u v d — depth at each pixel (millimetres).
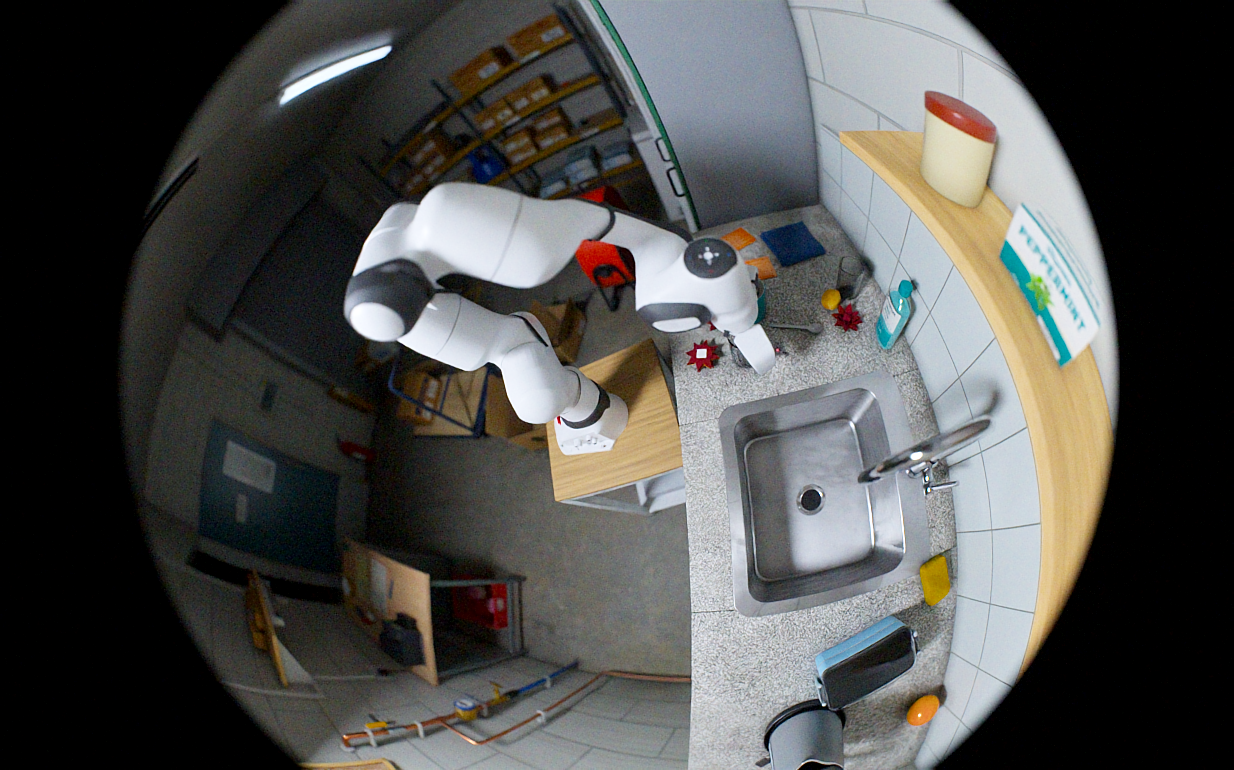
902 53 130
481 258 301
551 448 912
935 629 243
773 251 791
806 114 565
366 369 2833
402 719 425
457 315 435
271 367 1896
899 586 348
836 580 461
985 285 134
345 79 1116
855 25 166
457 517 2021
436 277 320
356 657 708
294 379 2178
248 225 1270
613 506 1088
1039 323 86
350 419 2835
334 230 2657
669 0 328
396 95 1969
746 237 853
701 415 701
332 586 1805
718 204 907
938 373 420
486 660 1113
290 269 2093
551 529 1700
